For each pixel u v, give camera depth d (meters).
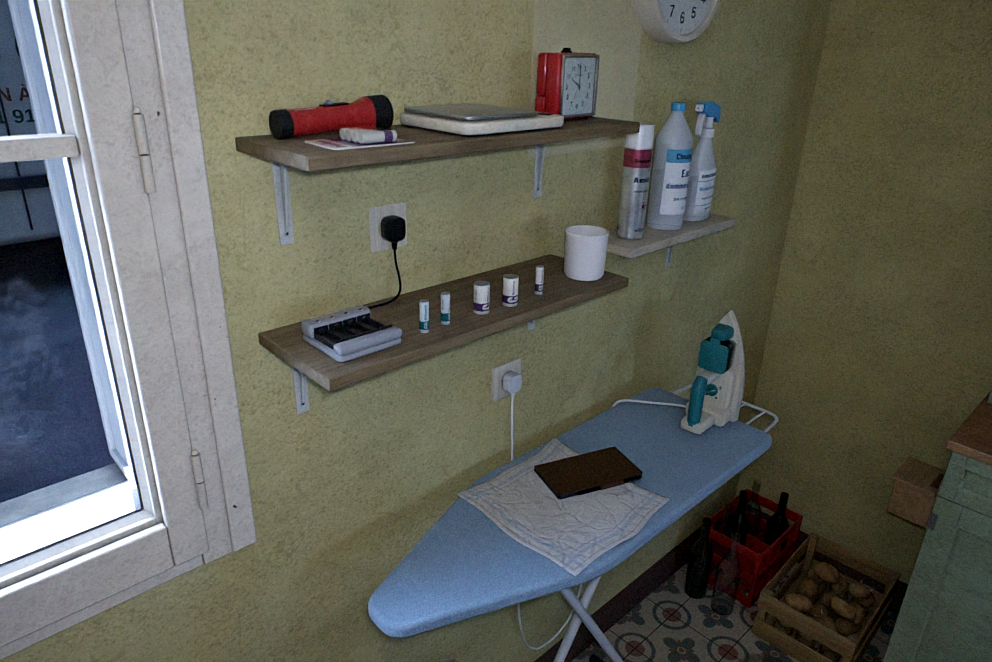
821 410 2.282
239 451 1.044
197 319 0.941
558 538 1.252
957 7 1.752
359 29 0.990
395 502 1.336
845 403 2.218
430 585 1.138
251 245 0.975
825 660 2.022
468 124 0.955
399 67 1.054
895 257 2.003
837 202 2.081
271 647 1.227
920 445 2.084
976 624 1.676
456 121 0.969
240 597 1.147
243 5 0.872
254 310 1.009
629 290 1.682
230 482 1.049
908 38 1.845
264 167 0.954
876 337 2.097
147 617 1.038
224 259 0.954
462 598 1.113
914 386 2.054
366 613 1.374
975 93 1.769
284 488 1.142
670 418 1.660
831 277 2.149
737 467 1.488
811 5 1.883
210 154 0.899
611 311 1.655
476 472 1.482
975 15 1.730
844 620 2.121
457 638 1.619
